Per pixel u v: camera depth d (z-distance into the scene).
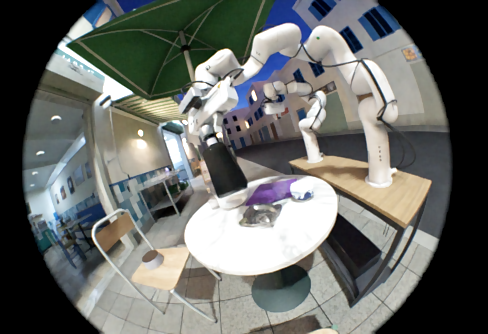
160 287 0.376
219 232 0.377
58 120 0.745
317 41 0.232
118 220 0.577
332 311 0.257
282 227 0.309
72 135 1.547
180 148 6.765
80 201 1.901
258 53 0.318
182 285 0.759
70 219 1.701
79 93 0.700
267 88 0.778
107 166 1.462
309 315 0.309
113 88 1.684
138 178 2.314
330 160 0.736
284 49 0.328
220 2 0.511
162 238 1.637
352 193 0.343
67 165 1.686
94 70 0.935
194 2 0.359
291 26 0.227
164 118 3.526
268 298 0.526
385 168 0.251
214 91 0.288
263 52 0.300
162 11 0.329
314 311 0.320
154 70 1.052
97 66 0.403
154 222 2.277
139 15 0.257
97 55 0.333
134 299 0.494
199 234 0.391
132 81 0.871
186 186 3.510
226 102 0.261
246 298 0.580
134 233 1.594
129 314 0.300
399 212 0.139
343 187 0.401
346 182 0.420
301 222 0.297
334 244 0.579
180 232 1.735
